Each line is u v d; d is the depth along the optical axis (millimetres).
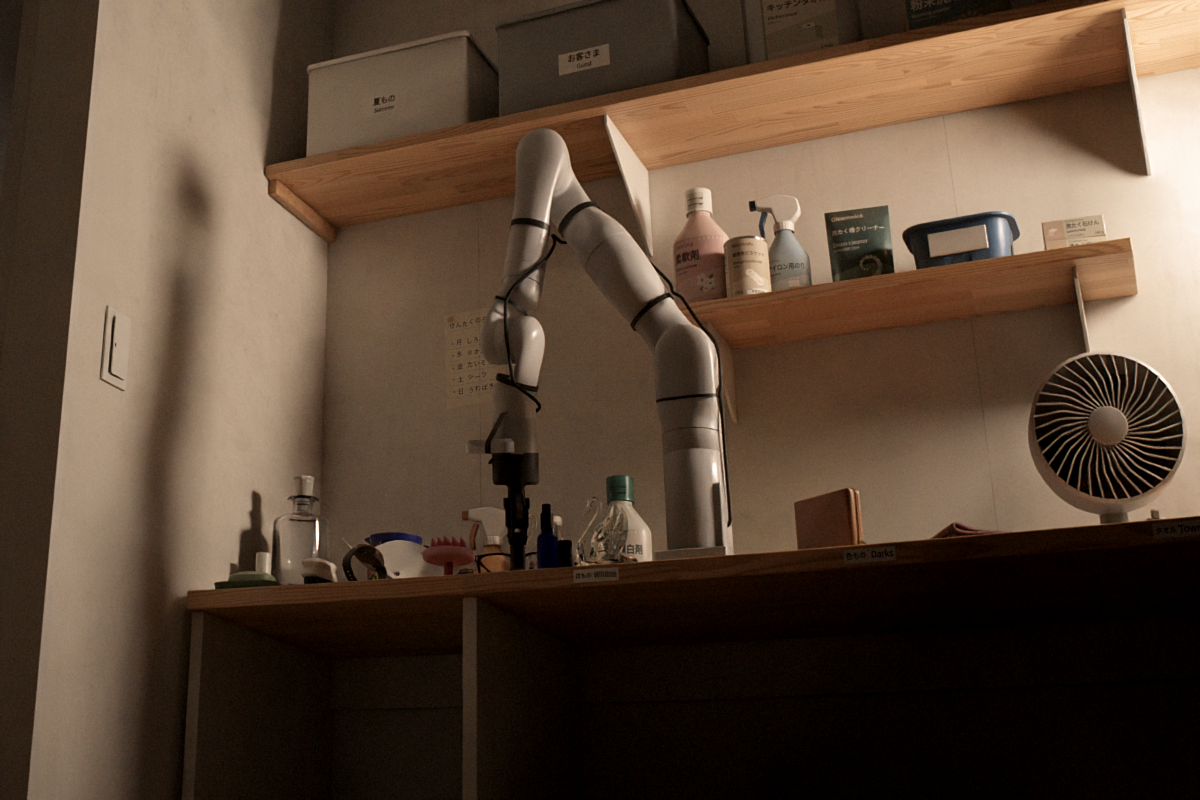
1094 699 2351
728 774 2600
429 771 2877
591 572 2328
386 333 3266
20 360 2566
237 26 3223
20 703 2322
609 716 2741
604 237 2564
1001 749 2395
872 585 2226
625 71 2883
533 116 2933
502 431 2507
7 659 2363
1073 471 2285
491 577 2408
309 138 3208
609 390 2964
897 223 2786
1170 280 2507
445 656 2922
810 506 2277
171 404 2777
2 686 2350
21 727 2305
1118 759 2304
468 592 2419
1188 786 2241
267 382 3091
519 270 2581
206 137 3038
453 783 2845
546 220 2619
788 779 2547
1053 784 2339
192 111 3008
